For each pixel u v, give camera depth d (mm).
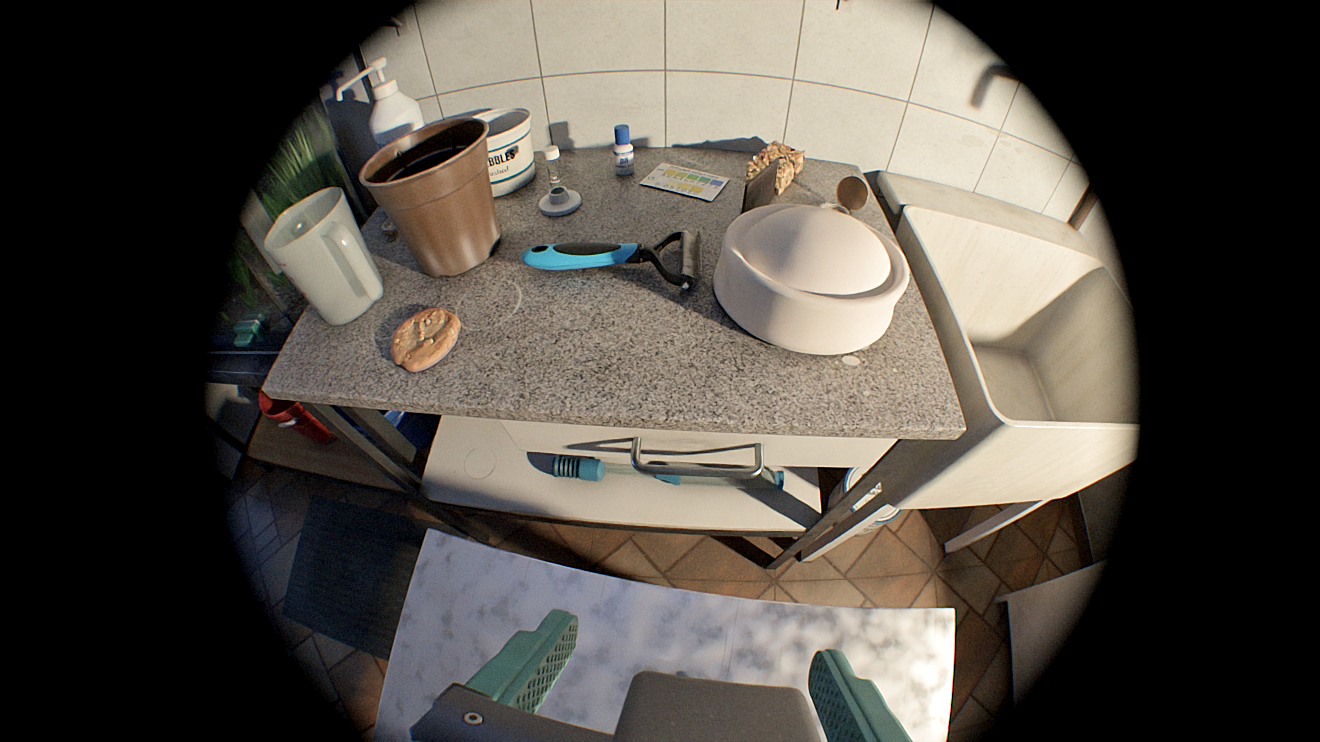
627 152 578
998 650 917
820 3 431
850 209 559
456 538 416
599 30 494
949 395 397
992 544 1105
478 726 63
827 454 472
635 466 442
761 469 439
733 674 349
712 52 521
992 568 1062
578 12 467
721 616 380
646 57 533
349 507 1166
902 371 413
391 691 317
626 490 804
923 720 305
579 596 390
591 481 813
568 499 792
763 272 392
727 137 648
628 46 518
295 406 938
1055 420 723
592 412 388
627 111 615
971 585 1041
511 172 564
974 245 628
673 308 456
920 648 349
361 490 1206
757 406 391
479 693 84
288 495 1172
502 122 582
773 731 51
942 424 379
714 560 1128
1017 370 801
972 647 936
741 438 448
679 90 580
